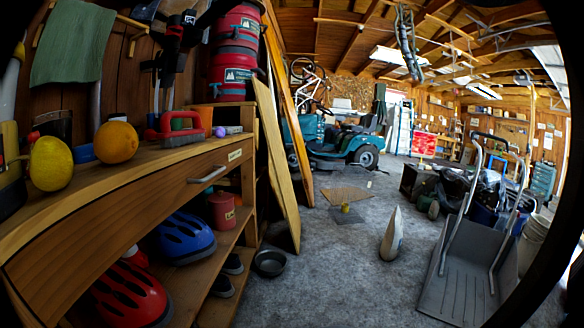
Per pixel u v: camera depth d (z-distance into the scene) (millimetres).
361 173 1284
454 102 5133
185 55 342
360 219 1449
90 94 250
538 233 386
